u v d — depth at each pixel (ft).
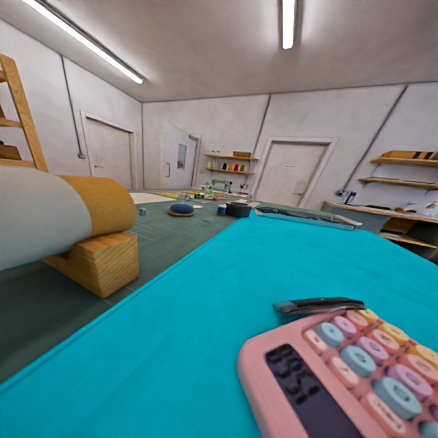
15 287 0.462
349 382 0.296
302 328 0.405
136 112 10.800
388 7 3.675
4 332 0.344
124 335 0.368
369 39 4.472
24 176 0.329
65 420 0.237
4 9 5.079
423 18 3.798
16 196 0.296
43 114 7.140
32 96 6.684
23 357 0.307
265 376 0.289
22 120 3.951
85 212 0.400
